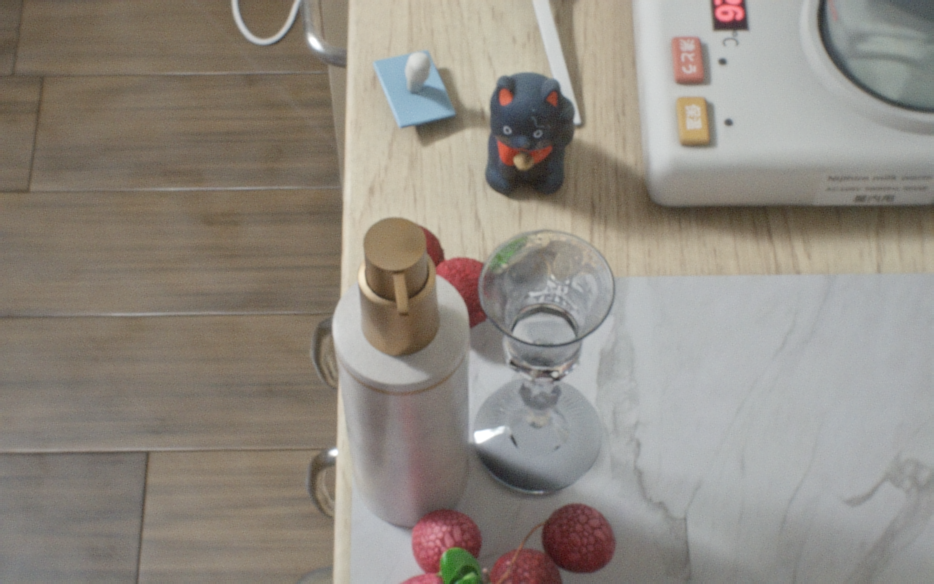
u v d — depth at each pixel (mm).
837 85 937
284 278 1918
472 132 986
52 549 1768
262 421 1835
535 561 801
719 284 934
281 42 2073
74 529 1778
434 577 825
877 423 895
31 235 1946
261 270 1923
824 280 935
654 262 945
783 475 881
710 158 925
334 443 1823
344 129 1725
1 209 1962
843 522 869
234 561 1761
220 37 2077
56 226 1951
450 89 1000
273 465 1811
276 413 1840
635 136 984
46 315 1897
